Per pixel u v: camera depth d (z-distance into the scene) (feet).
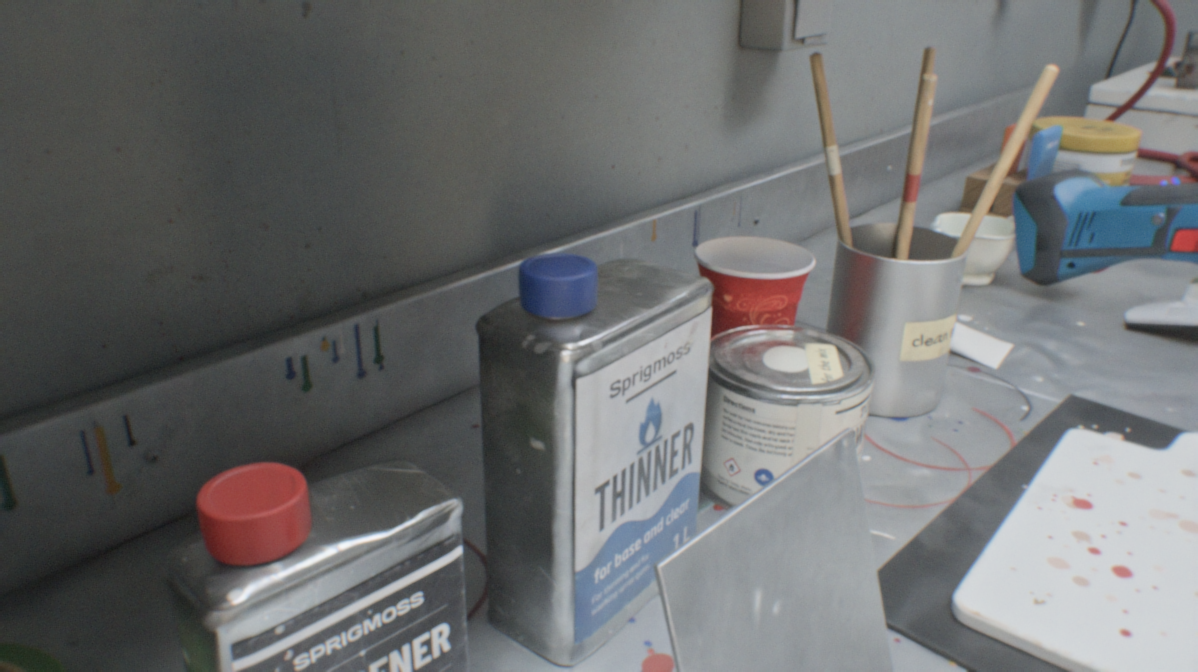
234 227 1.736
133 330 1.643
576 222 2.484
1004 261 2.888
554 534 1.303
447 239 2.149
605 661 1.405
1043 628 1.429
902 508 1.792
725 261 2.143
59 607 1.488
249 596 0.904
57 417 1.490
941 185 4.071
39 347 1.531
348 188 1.904
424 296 2.014
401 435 2.006
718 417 1.727
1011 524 1.678
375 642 1.035
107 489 1.582
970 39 4.245
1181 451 1.929
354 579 0.988
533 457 1.278
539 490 1.292
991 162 4.498
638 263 1.495
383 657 1.051
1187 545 1.632
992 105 4.425
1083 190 2.675
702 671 0.979
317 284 1.911
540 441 1.258
